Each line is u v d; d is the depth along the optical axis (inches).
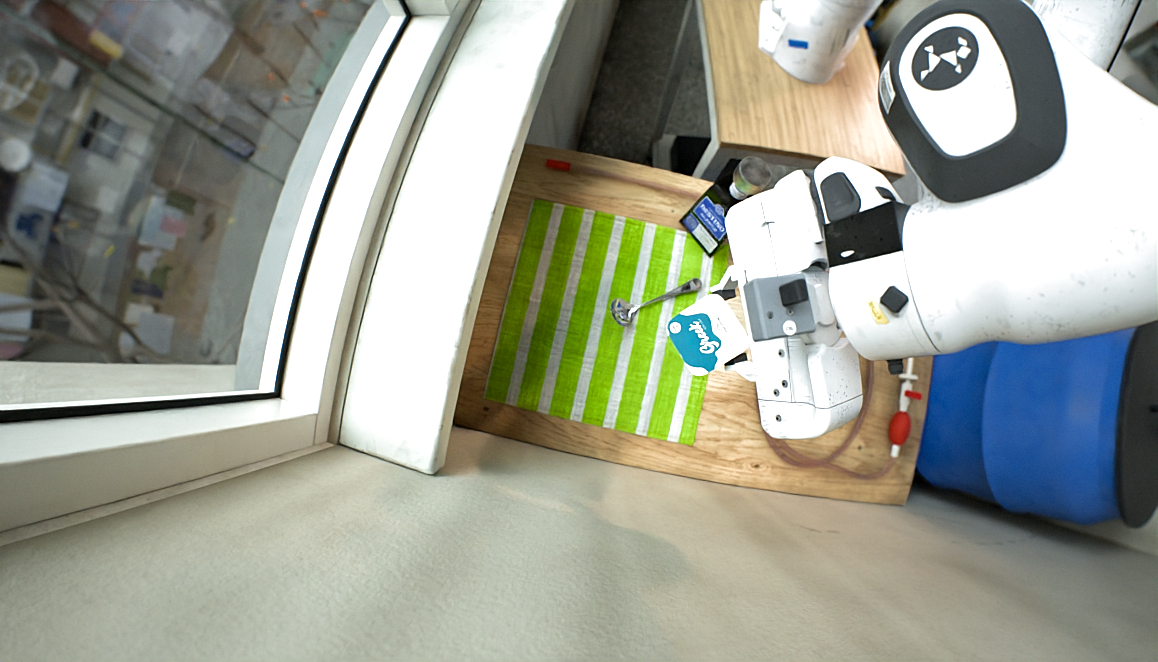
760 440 20.46
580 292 21.03
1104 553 9.88
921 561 11.12
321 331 11.79
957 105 3.89
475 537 9.13
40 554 2.20
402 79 12.46
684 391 20.62
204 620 3.37
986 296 4.39
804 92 20.75
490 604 6.55
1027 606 6.75
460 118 13.20
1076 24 3.17
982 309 4.56
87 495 3.66
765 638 6.65
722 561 10.48
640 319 20.91
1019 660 4.51
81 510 3.50
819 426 8.59
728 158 22.26
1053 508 12.30
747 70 20.84
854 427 20.46
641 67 53.02
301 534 6.60
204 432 6.84
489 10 13.62
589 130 52.18
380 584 6.09
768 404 10.61
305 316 11.83
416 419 12.44
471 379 20.76
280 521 6.70
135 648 2.26
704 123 52.28
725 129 20.51
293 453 10.37
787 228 9.15
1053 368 12.80
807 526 14.74
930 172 4.76
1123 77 17.82
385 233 12.93
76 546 2.84
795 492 20.22
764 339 7.33
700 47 53.37
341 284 11.89
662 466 20.40
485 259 13.35
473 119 13.19
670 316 20.90
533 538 9.91
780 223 9.36
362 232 12.17
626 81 52.81
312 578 5.46
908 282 5.58
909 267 5.51
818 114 20.63
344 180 12.17
